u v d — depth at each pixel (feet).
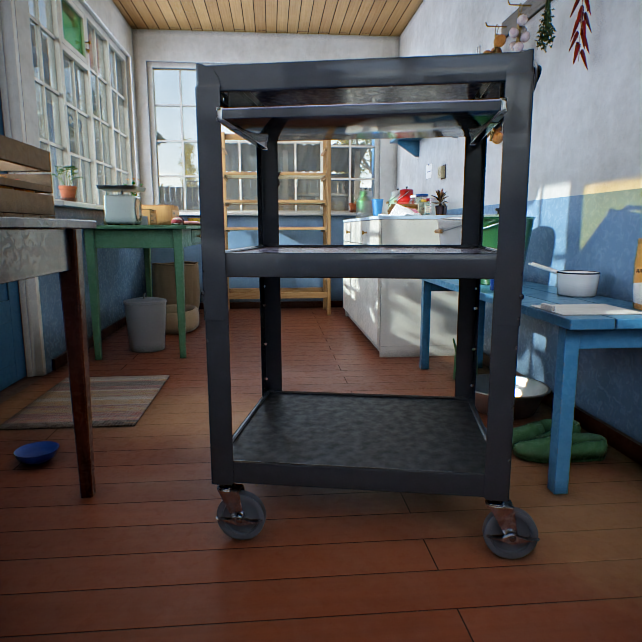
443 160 11.859
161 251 16.075
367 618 3.361
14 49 8.118
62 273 4.520
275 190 5.543
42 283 8.938
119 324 13.179
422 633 3.235
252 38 15.339
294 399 5.627
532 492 4.963
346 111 3.419
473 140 4.349
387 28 15.043
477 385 7.573
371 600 3.524
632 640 3.177
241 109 3.501
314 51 15.538
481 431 4.688
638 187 5.572
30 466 5.526
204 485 5.110
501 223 3.531
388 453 4.271
